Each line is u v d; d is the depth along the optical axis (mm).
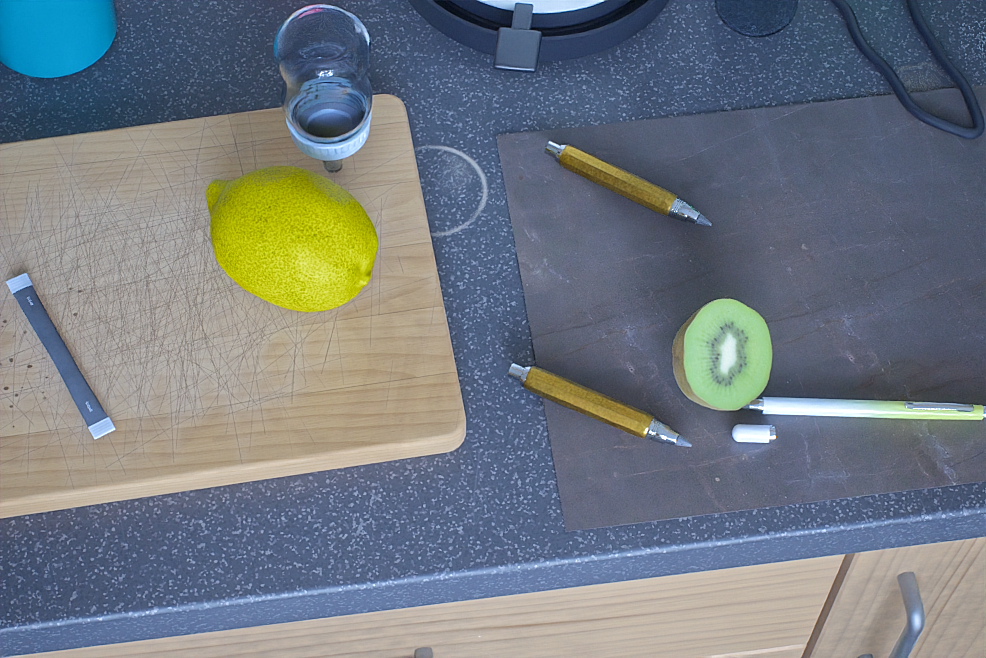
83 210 1113
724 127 1169
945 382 1085
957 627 1210
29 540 1031
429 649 1120
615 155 1158
